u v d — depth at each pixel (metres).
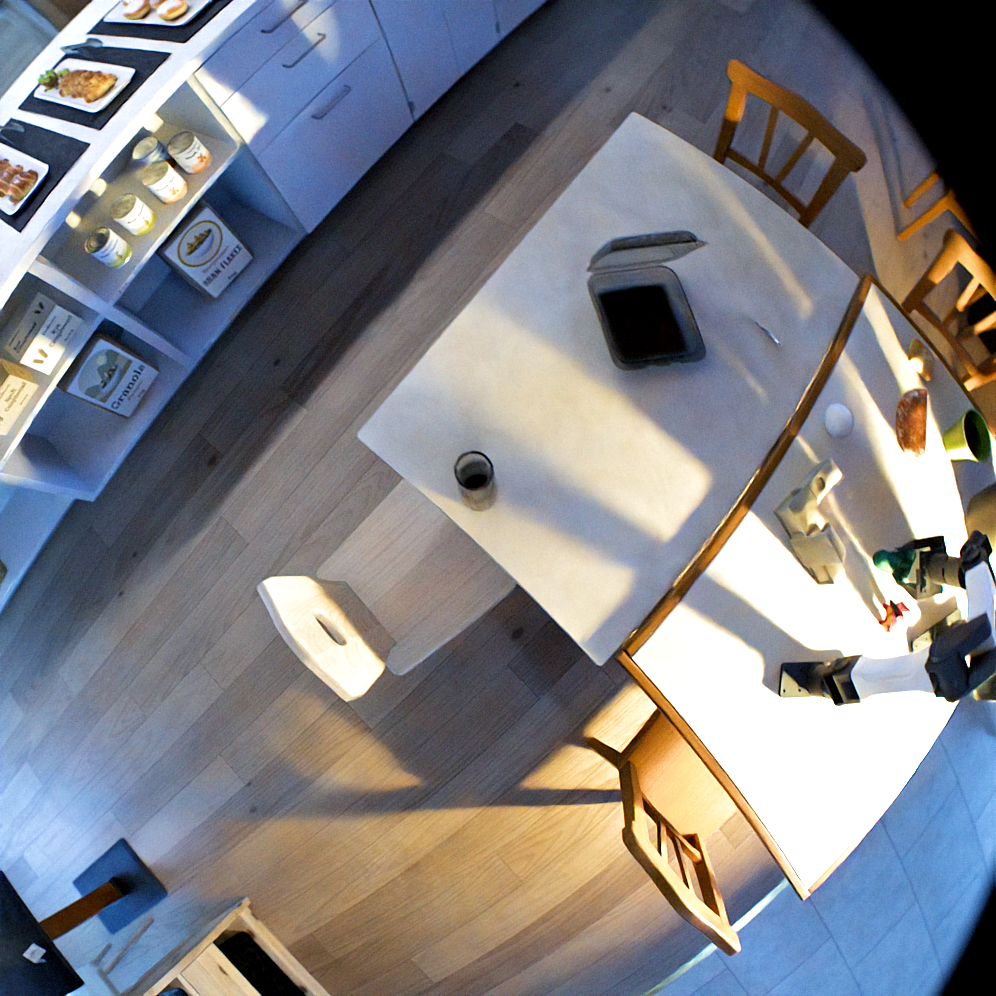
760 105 0.995
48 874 2.578
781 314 0.697
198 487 2.208
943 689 0.321
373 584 1.431
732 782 0.755
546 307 0.964
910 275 0.760
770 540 0.738
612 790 1.468
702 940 1.223
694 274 0.795
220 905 2.116
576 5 1.331
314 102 1.389
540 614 1.618
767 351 0.727
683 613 0.831
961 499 0.446
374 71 1.381
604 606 0.920
